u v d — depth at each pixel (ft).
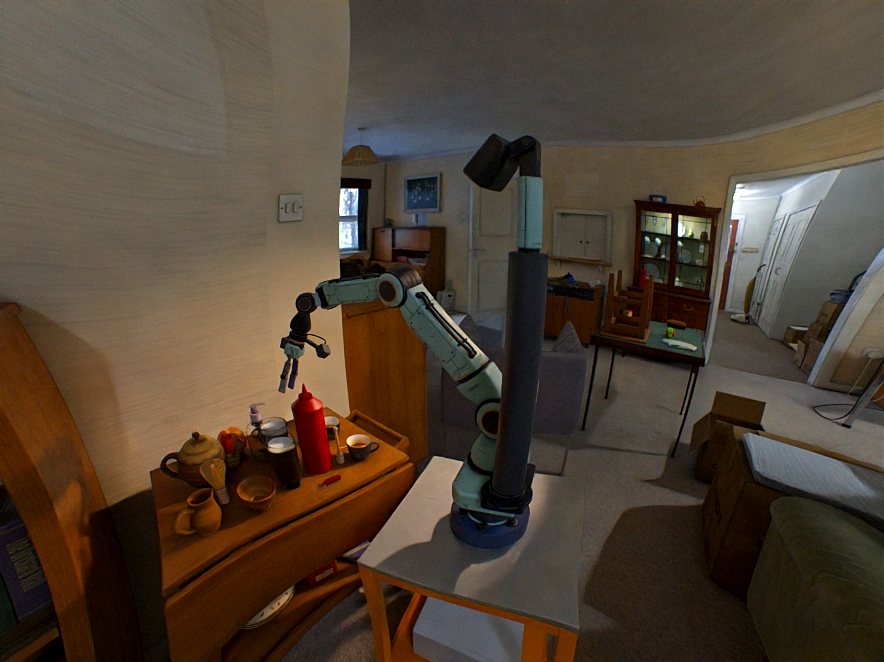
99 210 2.094
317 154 3.409
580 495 2.591
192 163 2.432
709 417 5.935
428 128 12.573
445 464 3.098
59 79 1.970
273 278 3.371
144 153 2.202
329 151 3.513
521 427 1.649
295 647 2.977
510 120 11.084
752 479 3.261
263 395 3.473
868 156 8.100
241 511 2.104
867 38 6.138
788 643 2.519
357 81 7.392
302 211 3.463
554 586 1.735
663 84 6.643
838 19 5.549
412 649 2.462
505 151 1.371
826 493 3.002
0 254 1.911
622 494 5.353
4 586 1.737
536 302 1.498
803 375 10.105
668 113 8.119
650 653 3.022
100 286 2.152
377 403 5.169
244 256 3.057
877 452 6.398
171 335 2.573
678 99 7.277
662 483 5.456
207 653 1.782
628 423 7.768
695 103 7.434
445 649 2.273
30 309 1.992
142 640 2.841
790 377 9.909
